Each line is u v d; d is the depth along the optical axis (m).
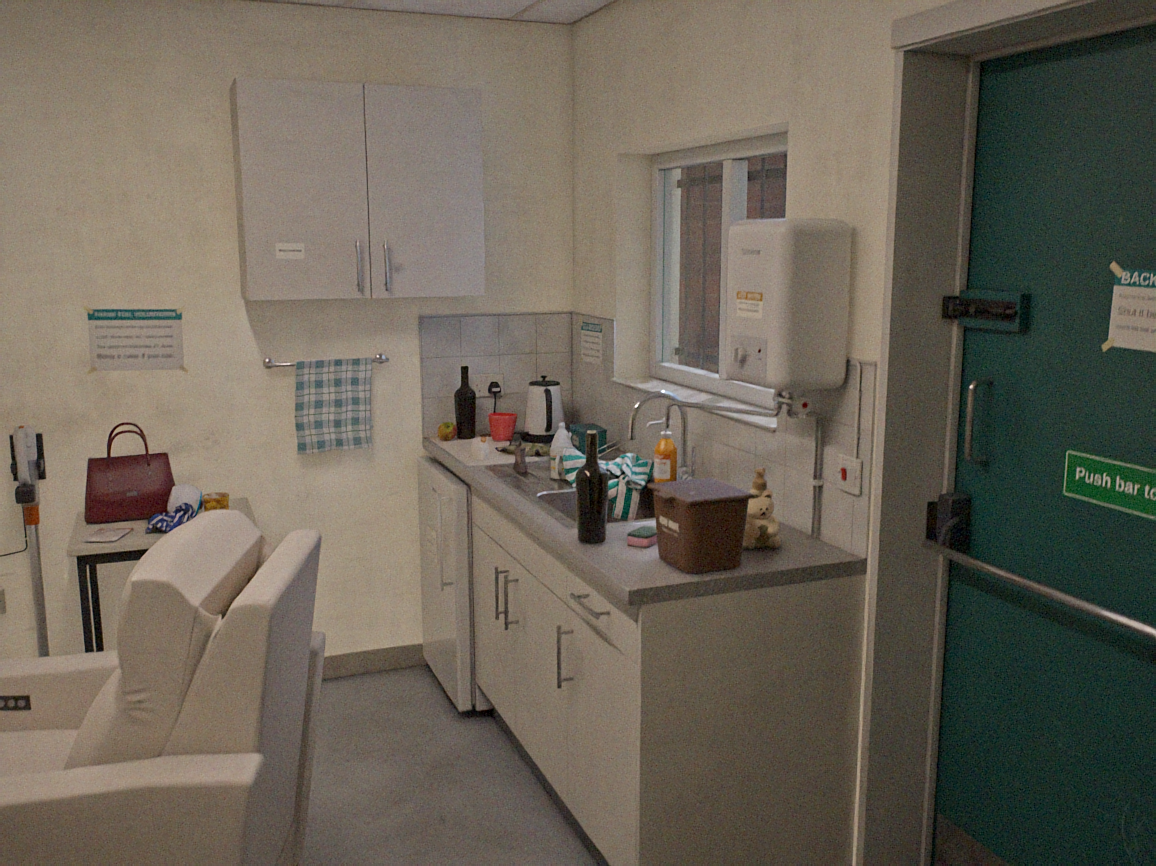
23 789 1.943
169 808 1.926
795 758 2.540
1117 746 2.122
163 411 3.715
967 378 2.448
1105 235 2.066
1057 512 2.225
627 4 3.551
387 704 3.857
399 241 3.608
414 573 4.151
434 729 3.659
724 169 3.285
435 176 3.616
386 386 3.988
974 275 2.405
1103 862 2.175
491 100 3.954
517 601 3.163
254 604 1.992
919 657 2.574
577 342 4.168
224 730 2.031
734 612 2.407
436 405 4.063
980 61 2.336
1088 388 2.129
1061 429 2.200
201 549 2.179
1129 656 2.080
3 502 3.578
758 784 2.513
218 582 2.135
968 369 2.443
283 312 3.807
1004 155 2.296
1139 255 1.998
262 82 3.368
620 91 3.651
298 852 2.671
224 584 2.189
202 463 3.792
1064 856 2.272
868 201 2.427
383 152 3.540
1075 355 2.154
